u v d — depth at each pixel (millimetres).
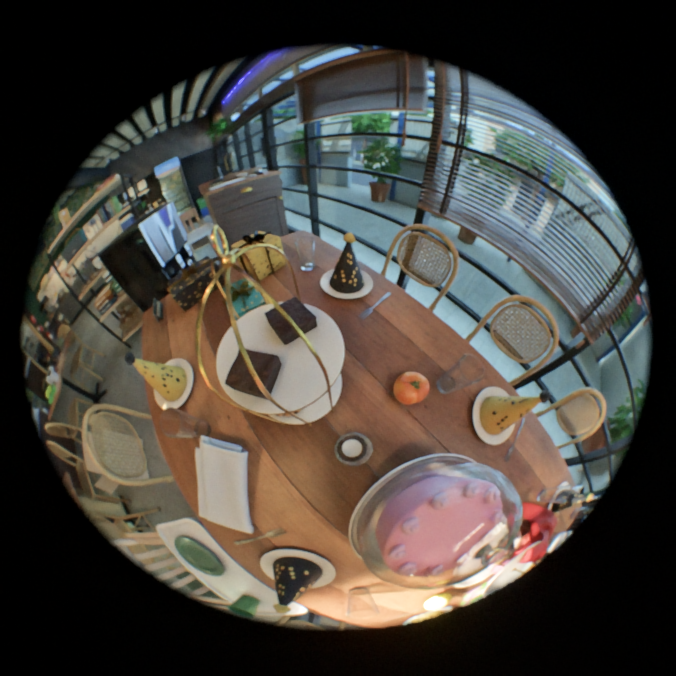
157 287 587
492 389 387
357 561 180
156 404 372
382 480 236
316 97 418
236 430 361
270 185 1163
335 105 451
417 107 266
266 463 325
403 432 363
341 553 197
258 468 316
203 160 2334
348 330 511
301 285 612
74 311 1548
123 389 1046
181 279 532
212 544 172
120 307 1192
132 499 448
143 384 1107
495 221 500
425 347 481
